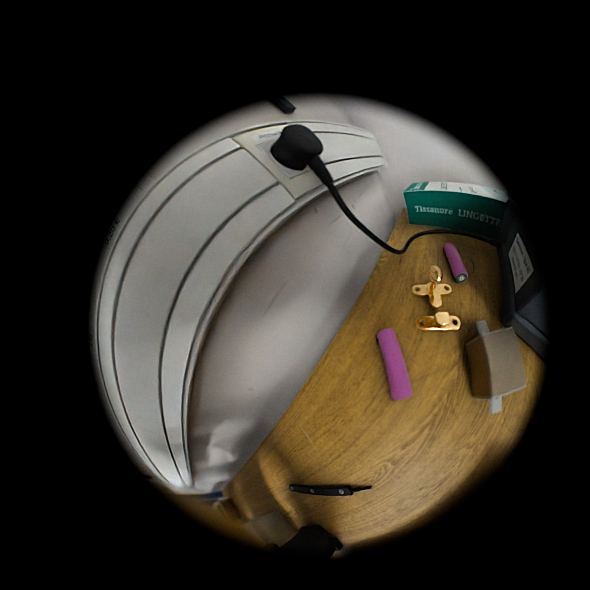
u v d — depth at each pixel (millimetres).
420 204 94
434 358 74
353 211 155
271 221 63
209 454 108
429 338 84
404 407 73
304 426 116
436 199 64
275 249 112
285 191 53
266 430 220
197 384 92
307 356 218
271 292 131
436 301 82
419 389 72
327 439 95
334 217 139
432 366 73
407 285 117
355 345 130
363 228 92
